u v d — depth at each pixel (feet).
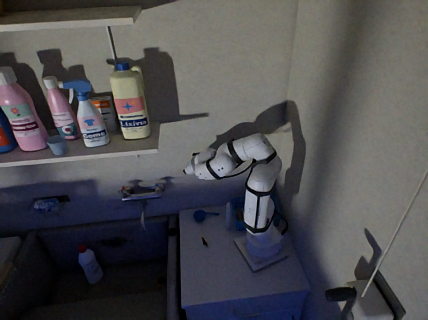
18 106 2.990
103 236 4.769
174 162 4.257
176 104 3.727
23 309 4.095
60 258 4.961
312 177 3.266
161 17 3.120
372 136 2.118
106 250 4.980
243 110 3.892
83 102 3.046
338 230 2.771
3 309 3.693
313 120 3.098
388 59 1.878
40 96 3.461
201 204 4.824
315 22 2.842
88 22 2.386
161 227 4.806
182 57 3.391
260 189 2.894
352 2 2.209
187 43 3.307
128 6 2.932
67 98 3.514
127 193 4.268
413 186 1.765
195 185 4.565
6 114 3.046
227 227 4.396
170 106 3.733
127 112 3.219
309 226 3.492
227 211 4.205
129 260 5.211
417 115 1.683
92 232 4.684
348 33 2.300
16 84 2.953
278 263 3.908
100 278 5.020
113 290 4.862
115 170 4.217
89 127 3.183
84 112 3.092
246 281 3.709
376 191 2.132
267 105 3.891
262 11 3.204
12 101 2.949
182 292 3.617
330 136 2.755
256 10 3.191
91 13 2.638
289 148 3.944
